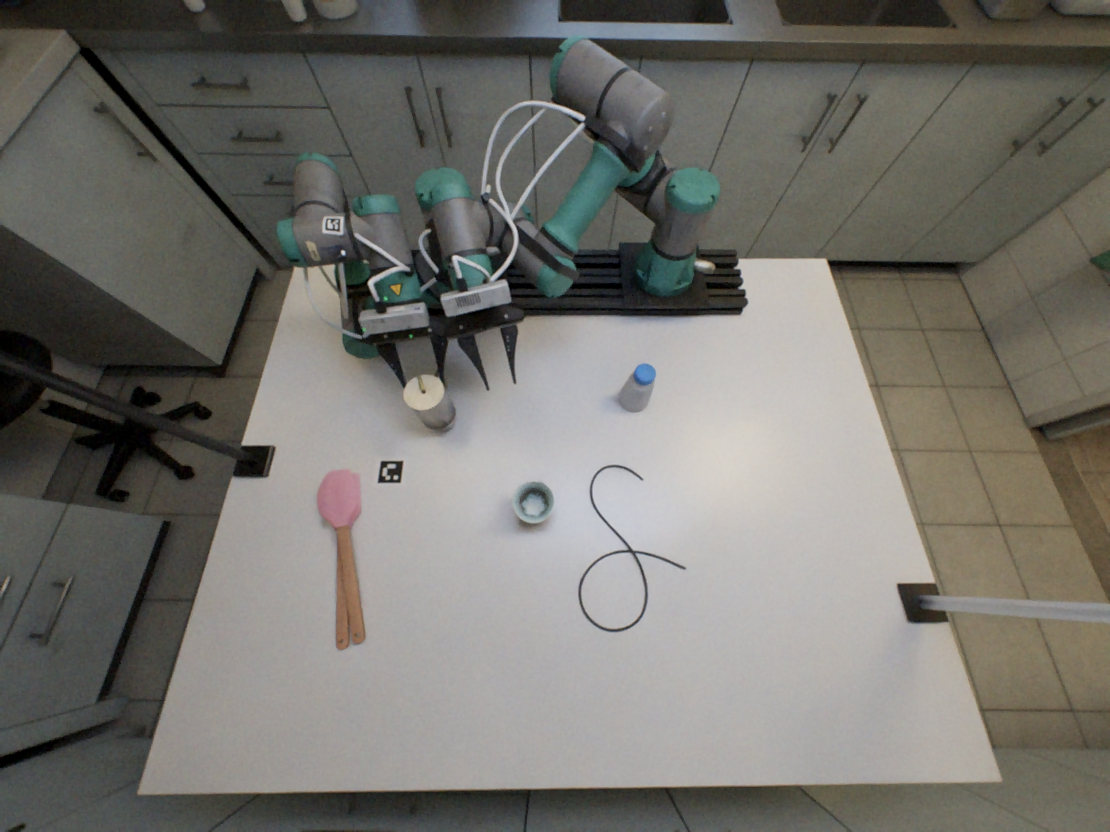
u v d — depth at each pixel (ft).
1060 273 5.040
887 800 2.833
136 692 4.161
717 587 2.162
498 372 2.644
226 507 2.302
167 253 4.487
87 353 4.968
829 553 2.232
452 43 3.543
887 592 2.159
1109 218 4.600
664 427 2.507
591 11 4.441
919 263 6.299
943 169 4.635
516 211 1.841
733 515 2.306
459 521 2.282
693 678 2.003
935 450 5.225
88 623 3.769
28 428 4.766
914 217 5.248
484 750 1.888
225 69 3.800
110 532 3.946
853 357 2.708
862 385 2.628
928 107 4.033
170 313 4.531
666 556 2.220
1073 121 4.139
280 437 2.463
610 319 2.808
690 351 2.716
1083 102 3.975
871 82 3.837
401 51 3.602
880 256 5.883
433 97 4.001
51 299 3.992
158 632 4.369
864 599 2.145
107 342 4.725
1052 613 1.549
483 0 3.708
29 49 3.366
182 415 5.044
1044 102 3.979
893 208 5.126
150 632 4.369
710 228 5.451
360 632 2.034
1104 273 4.636
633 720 1.936
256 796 2.797
